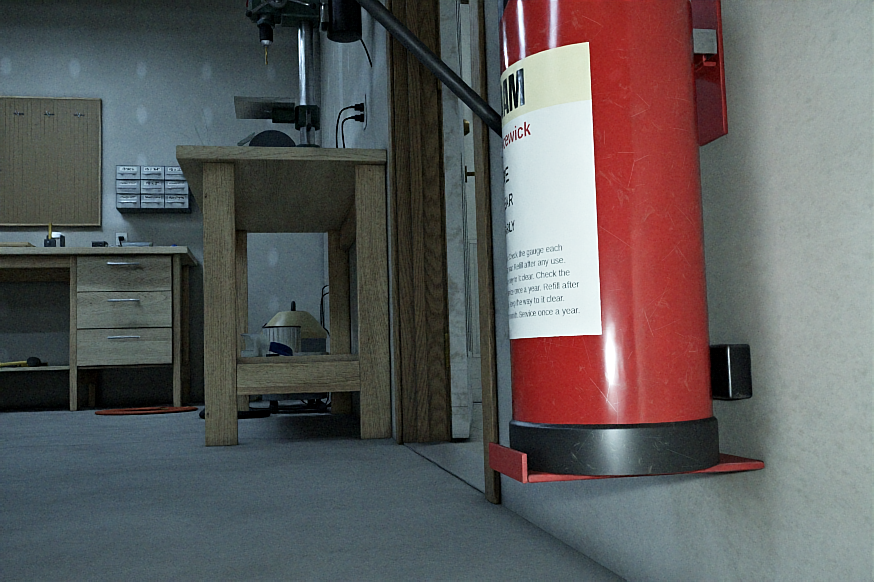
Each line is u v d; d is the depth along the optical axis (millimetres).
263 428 3028
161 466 1950
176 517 1282
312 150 2485
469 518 1209
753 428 624
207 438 2409
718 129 658
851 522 518
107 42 5447
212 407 2418
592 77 584
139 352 4764
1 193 5234
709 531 689
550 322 588
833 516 535
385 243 2546
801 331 565
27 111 5299
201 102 5528
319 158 2487
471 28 1415
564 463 574
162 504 1408
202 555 1019
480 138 1366
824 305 541
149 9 5512
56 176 5301
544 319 592
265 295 5509
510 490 1267
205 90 5539
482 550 1004
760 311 612
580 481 977
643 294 572
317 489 1528
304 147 2482
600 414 568
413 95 2363
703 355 596
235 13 5614
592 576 871
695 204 603
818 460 549
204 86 5540
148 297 4795
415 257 2328
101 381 5283
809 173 554
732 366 621
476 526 1149
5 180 5244
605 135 579
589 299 575
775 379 595
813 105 549
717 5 658
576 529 992
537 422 595
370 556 990
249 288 5493
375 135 2802
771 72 594
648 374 568
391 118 2366
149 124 5457
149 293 4798
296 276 5555
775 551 598
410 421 2303
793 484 576
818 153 545
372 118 2876
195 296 5427
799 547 570
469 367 2782
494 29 1318
